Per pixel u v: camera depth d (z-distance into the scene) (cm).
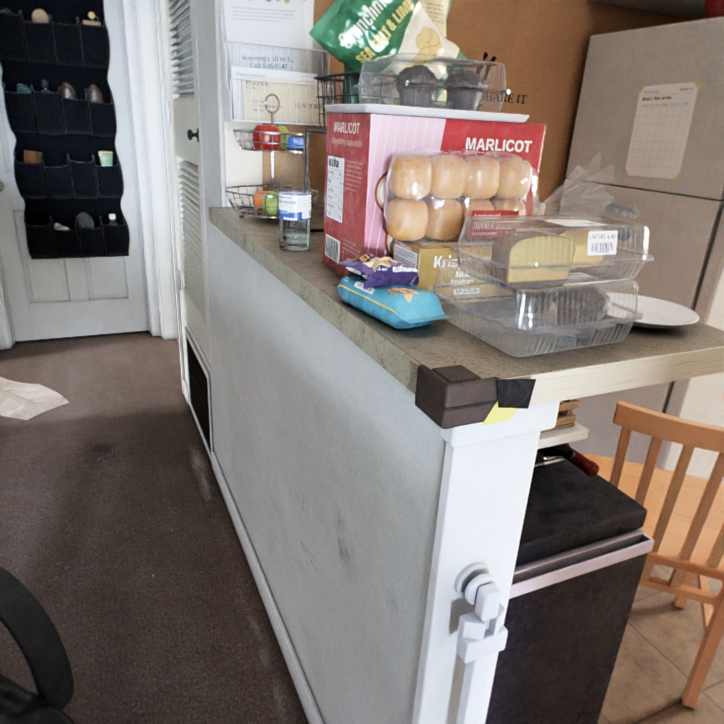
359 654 106.9
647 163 193.4
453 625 80.4
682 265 186.4
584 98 214.8
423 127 88.2
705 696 154.8
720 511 156.8
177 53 236.1
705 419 201.1
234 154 167.6
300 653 146.7
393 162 83.3
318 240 131.6
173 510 215.6
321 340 106.8
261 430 158.4
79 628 164.4
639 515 118.9
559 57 211.2
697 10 213.0
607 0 205.5
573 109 221.8
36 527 202.9
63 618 167.4
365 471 94.6
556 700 127.6
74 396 296.6
